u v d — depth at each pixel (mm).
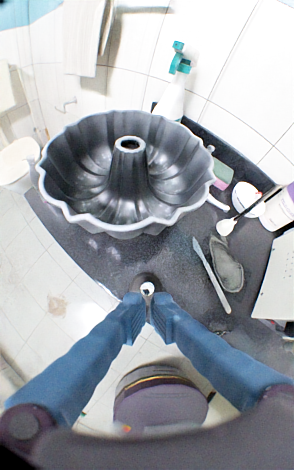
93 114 194
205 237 264
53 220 191
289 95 167
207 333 72
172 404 384
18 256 647
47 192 120
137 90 332
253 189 325
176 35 164
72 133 182
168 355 706
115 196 223
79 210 199
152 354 686
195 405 396
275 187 163
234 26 105
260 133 267
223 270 245
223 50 162
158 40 186
